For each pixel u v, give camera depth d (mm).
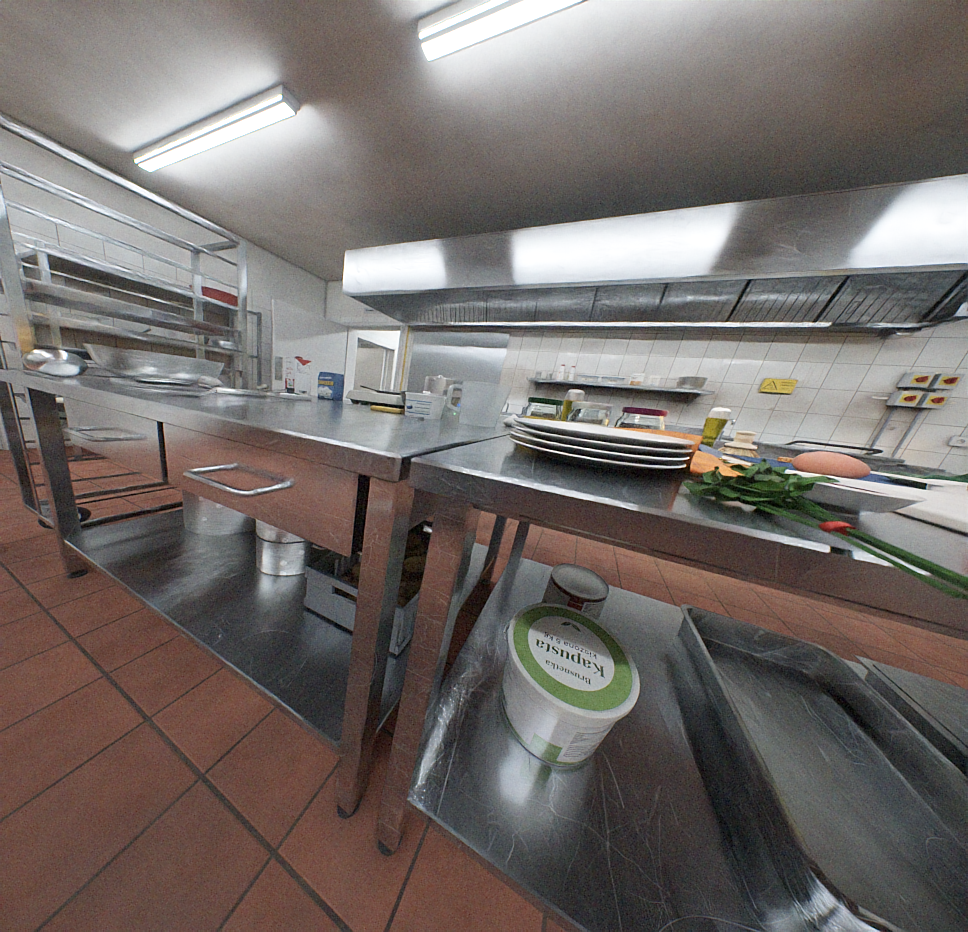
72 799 447
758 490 216
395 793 390
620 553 1490
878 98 1090
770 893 344
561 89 1185
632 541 186
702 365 2303
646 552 225
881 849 392
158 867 395
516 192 1779
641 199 1718
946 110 1102
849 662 728
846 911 294
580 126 1327
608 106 1228
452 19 983
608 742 484
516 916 390
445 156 1577
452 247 1921
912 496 207
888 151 1278
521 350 2849
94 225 2012
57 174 1836
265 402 641
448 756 440
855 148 1282
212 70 1271
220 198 2194
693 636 683
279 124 1500
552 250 1686
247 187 2030
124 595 850
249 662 548
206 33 1135
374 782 507
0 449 1946
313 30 1085
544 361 2780
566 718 404
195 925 357
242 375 1274
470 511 268
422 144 1519
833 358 2007
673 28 964
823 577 151
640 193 1674
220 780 487
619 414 2600
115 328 925
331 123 1460
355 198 2012
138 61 1270
